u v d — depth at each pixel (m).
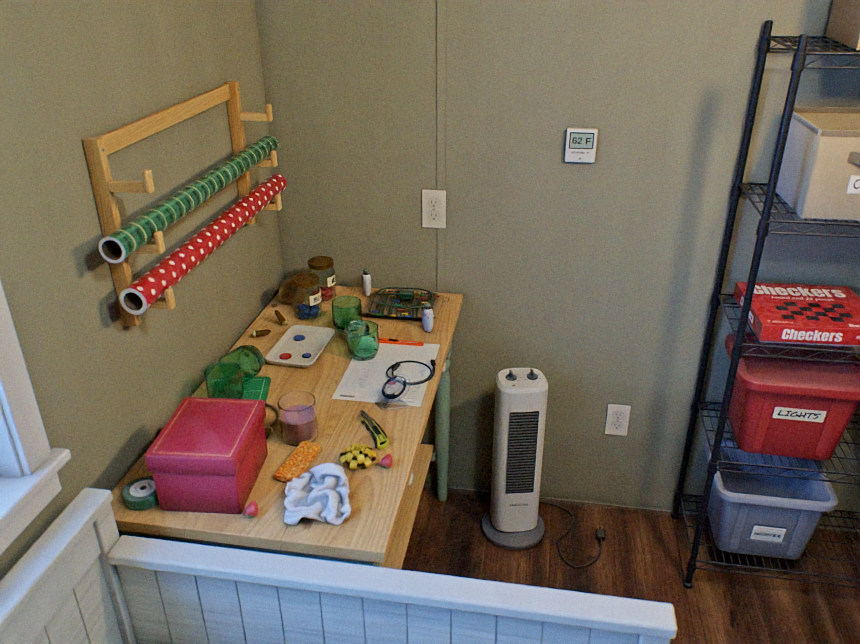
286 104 2.069
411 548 2.333
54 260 1.234
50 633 1.174
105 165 1.302
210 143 1.762
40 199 1.190
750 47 1.807
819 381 1.883
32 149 1.163
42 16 1.164
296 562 1.265
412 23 1.915
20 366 1.153
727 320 2.135
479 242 2.157
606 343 2.234
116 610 1.355
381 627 1.274
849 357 1.978
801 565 2.259
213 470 1.321
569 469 2.468
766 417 1.937
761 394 1.905
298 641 1.328
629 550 2.319
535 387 2.102
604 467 2.440
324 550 1.306
